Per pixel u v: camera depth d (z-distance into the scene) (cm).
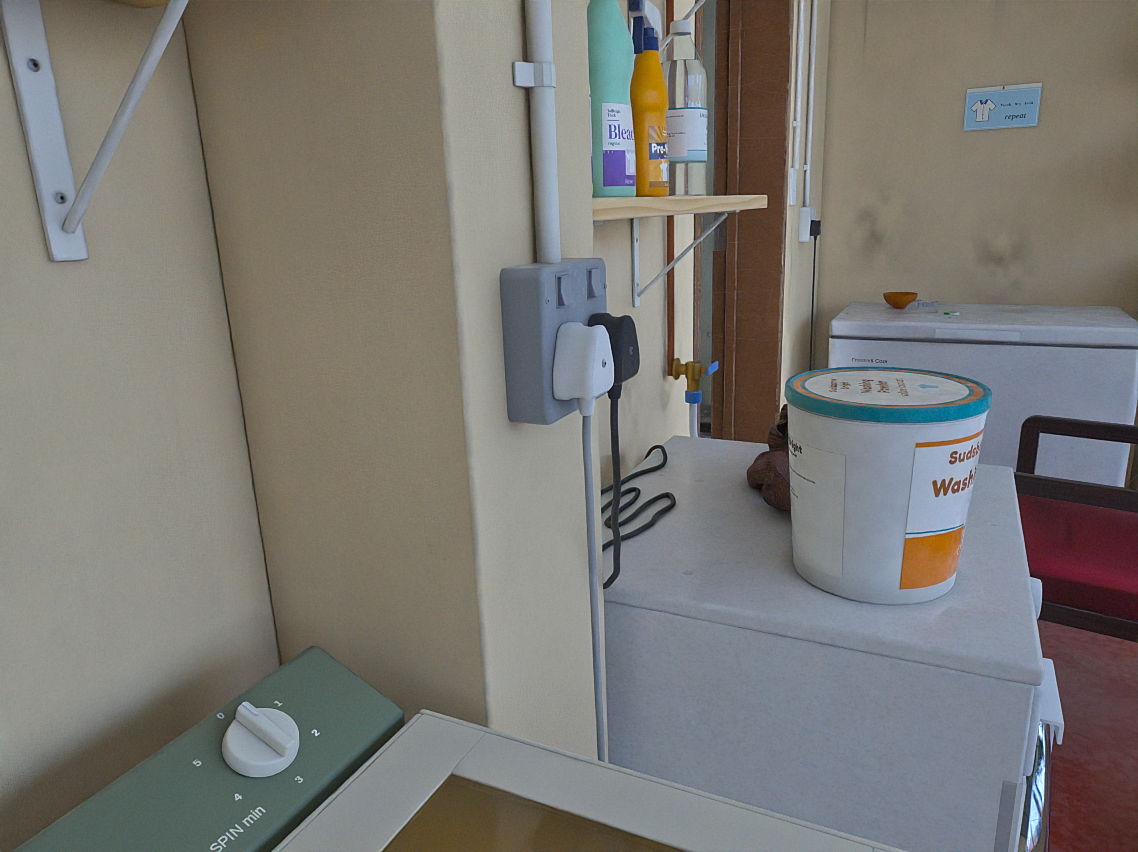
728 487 117.4
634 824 46.9
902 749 78.1
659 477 122.9
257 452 67.0
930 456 76.2
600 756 70.2
